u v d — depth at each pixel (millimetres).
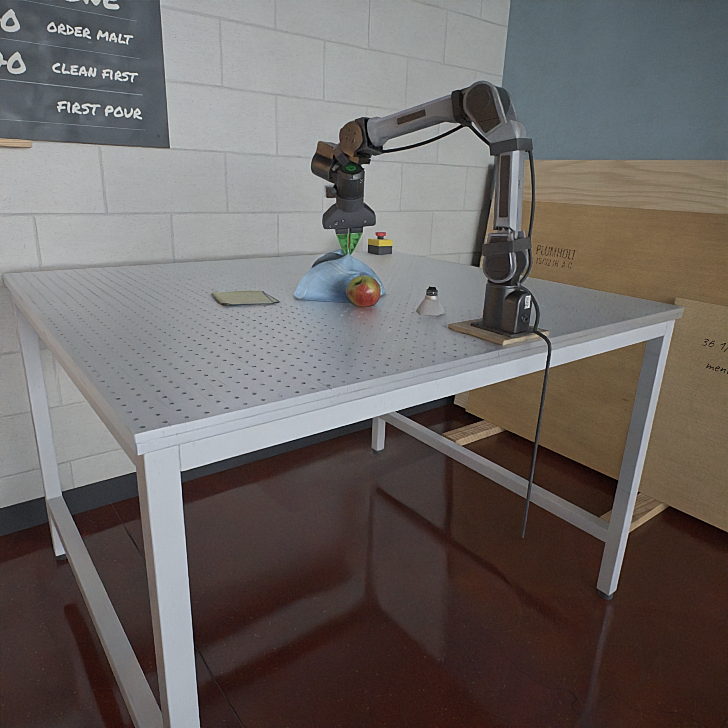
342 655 1431
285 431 759
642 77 2144
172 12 1725
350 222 1253
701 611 1627
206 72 1832
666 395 2080
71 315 1096
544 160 2466
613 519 1591
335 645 1460
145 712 1022
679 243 2035
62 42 1563
